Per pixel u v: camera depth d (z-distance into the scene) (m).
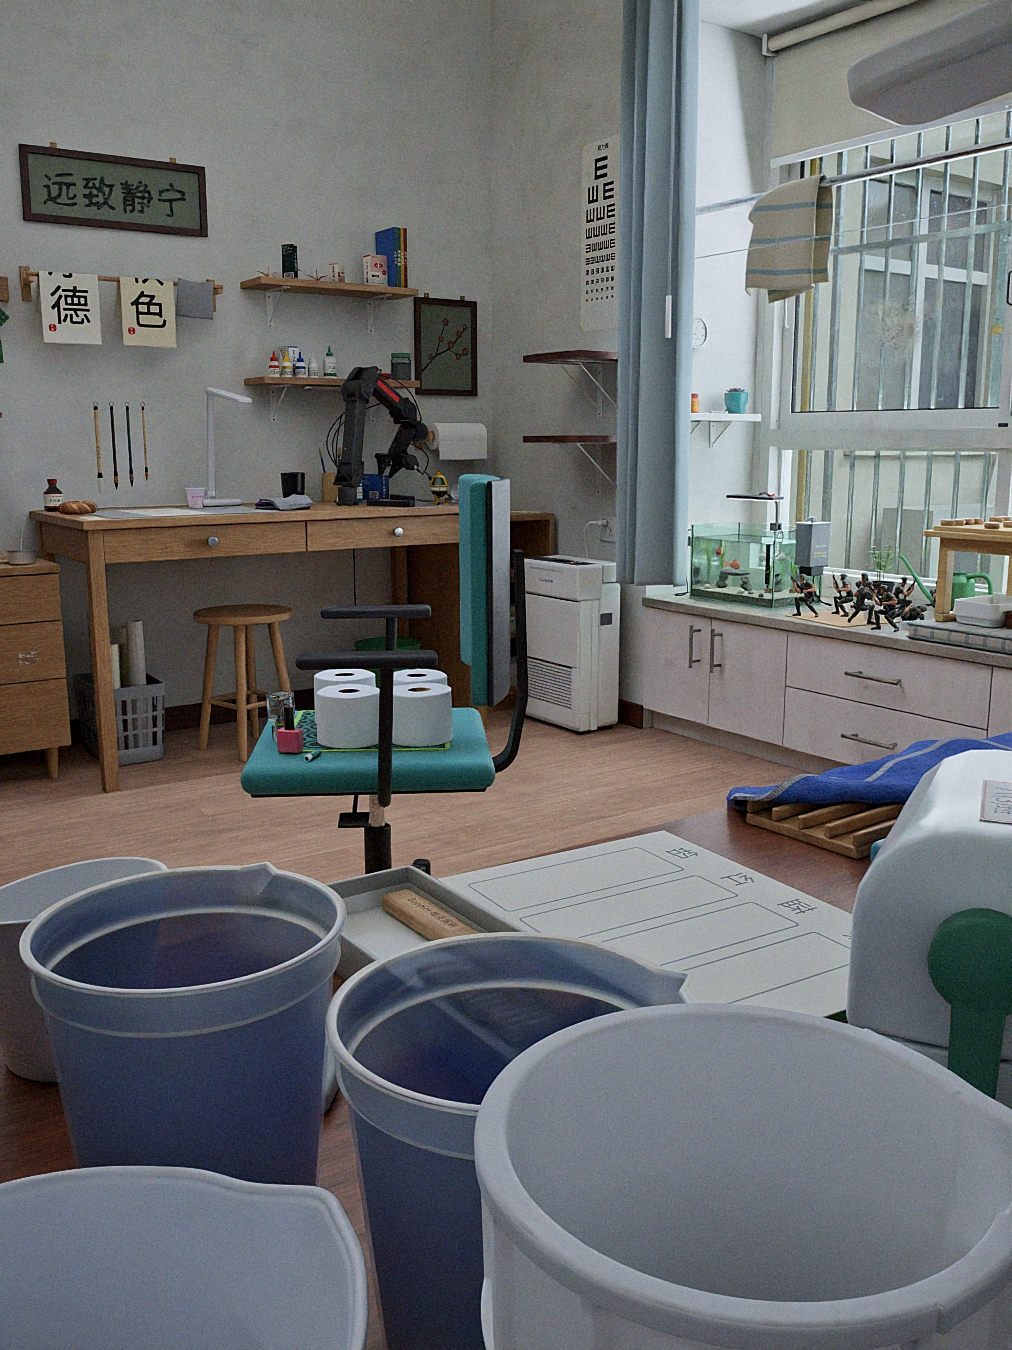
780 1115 0.187
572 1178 0.182
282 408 3.965
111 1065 0.250
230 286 3.795
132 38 3.498
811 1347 0.120
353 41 3.900
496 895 0.509
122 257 3.586
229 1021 0.248
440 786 1.923
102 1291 0.210
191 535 3.242
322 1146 0.336
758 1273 0.192
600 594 3.786
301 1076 0.269
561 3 3.855
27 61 3.343
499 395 4.401
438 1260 0.214
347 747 2.004
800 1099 0.185
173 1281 0.210
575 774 3.392
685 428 3.537
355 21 3.892
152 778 3.353
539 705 3.974
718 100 3.694
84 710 3.578
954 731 2.931
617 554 3.721
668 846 0.571
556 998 0.267
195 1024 0.245
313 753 1.948
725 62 3.686
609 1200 0.187
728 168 3.763
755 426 4.005
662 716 3.910
